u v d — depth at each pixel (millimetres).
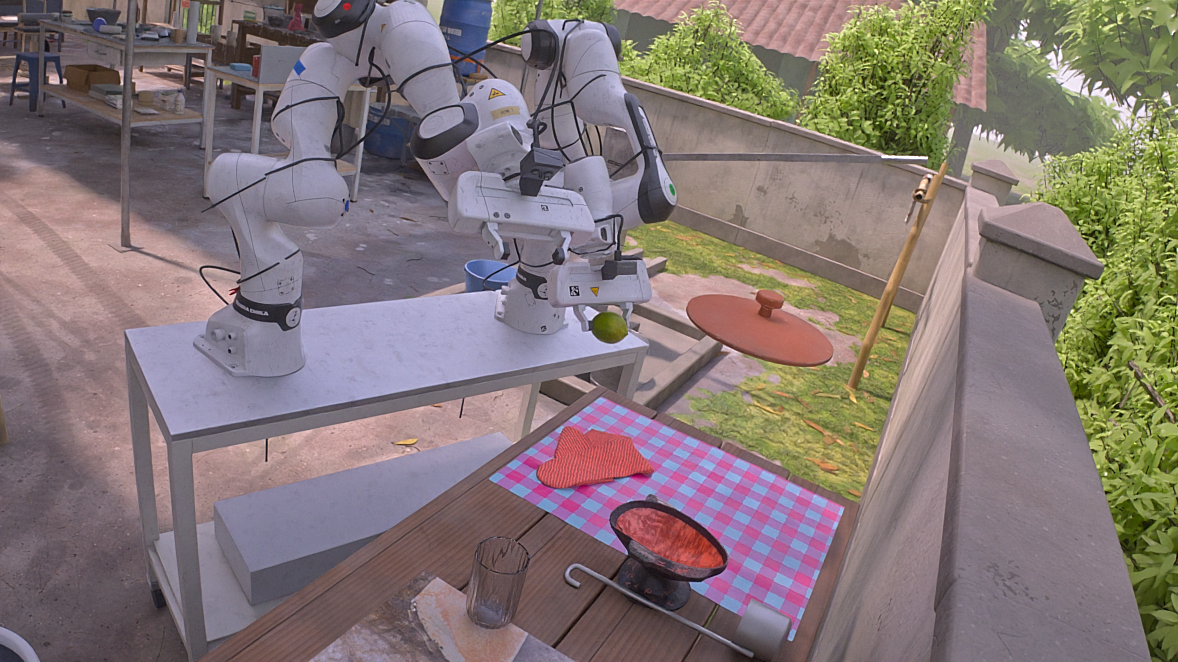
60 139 4619
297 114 1187
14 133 4531
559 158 915
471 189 925
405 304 1706
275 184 1152
